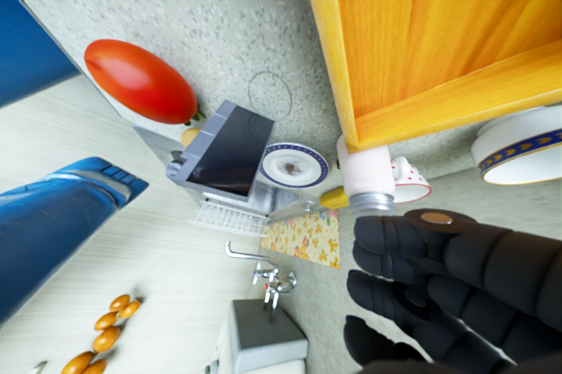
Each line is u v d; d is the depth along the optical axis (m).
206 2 0.085
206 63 0.116
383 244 0.055
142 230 0.681
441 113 0.086
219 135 0.120
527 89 0.068
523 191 0.138
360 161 0.120
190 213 0.811
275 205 0.617
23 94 0.351
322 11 0.053
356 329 0.068
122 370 0.514
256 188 0.671
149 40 0.107
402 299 0.064
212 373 0.274
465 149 0.151
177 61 0.118
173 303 0.643
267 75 0.116
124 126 0.803
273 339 0.281
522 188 0.140
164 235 0.716
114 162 0.721
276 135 0.179
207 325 0.674
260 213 0.725
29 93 0.360
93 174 0.210
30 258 0.104
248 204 0.625
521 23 0.068
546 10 0.064
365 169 0.114
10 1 0.318
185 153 0.102
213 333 0.675
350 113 0.088
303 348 0.287
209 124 0.121
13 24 0.323
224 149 0.116
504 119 0.113
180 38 0.103
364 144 0.110
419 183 0.145
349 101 0.081
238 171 0.112
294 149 0.175
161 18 0.095
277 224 0.763
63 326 0.488
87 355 0.447
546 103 0.067
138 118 0.192
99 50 0.077
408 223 0.052
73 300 0.516
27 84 0.351
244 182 0.109
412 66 0.090
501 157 0.103
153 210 0.730
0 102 0.326
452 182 0.188
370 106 0.117
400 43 0.081
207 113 0.164
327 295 0.304
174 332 0.613
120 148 0.756
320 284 0.333
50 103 0.680
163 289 0.644
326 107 0.134
